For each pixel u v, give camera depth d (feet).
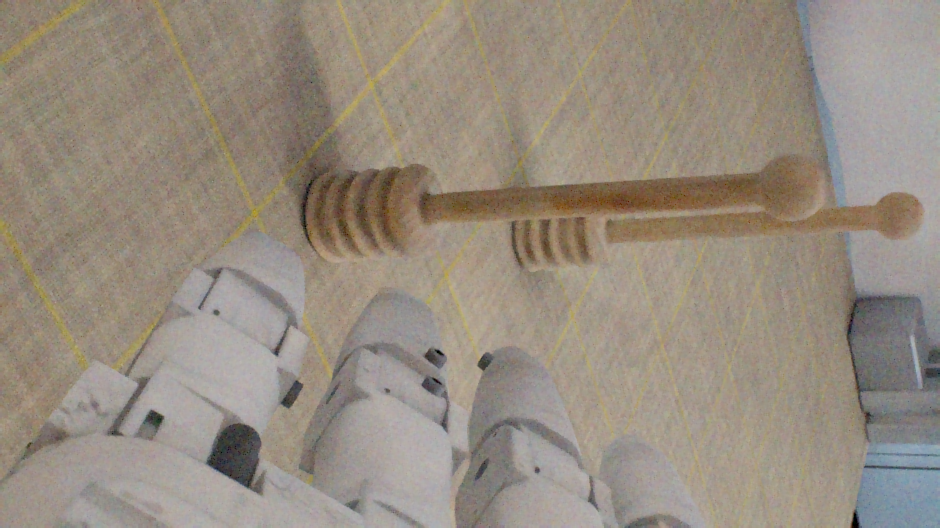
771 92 1.986
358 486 0.357
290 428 0.885
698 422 1.623
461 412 0.460
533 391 0.544
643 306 1.475
